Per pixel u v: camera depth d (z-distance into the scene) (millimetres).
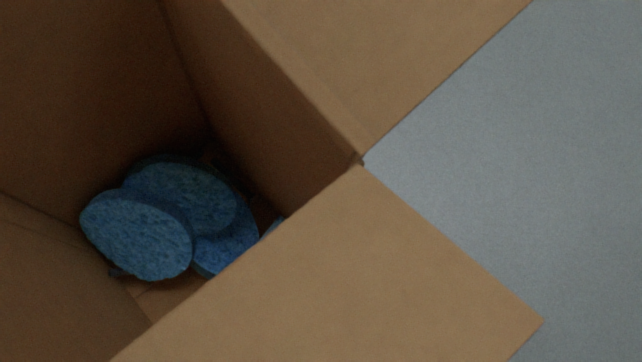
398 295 189
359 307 188
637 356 626
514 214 662
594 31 770
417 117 683
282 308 193
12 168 363
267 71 249
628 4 801
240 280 202
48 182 421
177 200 520
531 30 752
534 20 758
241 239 573
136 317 512
